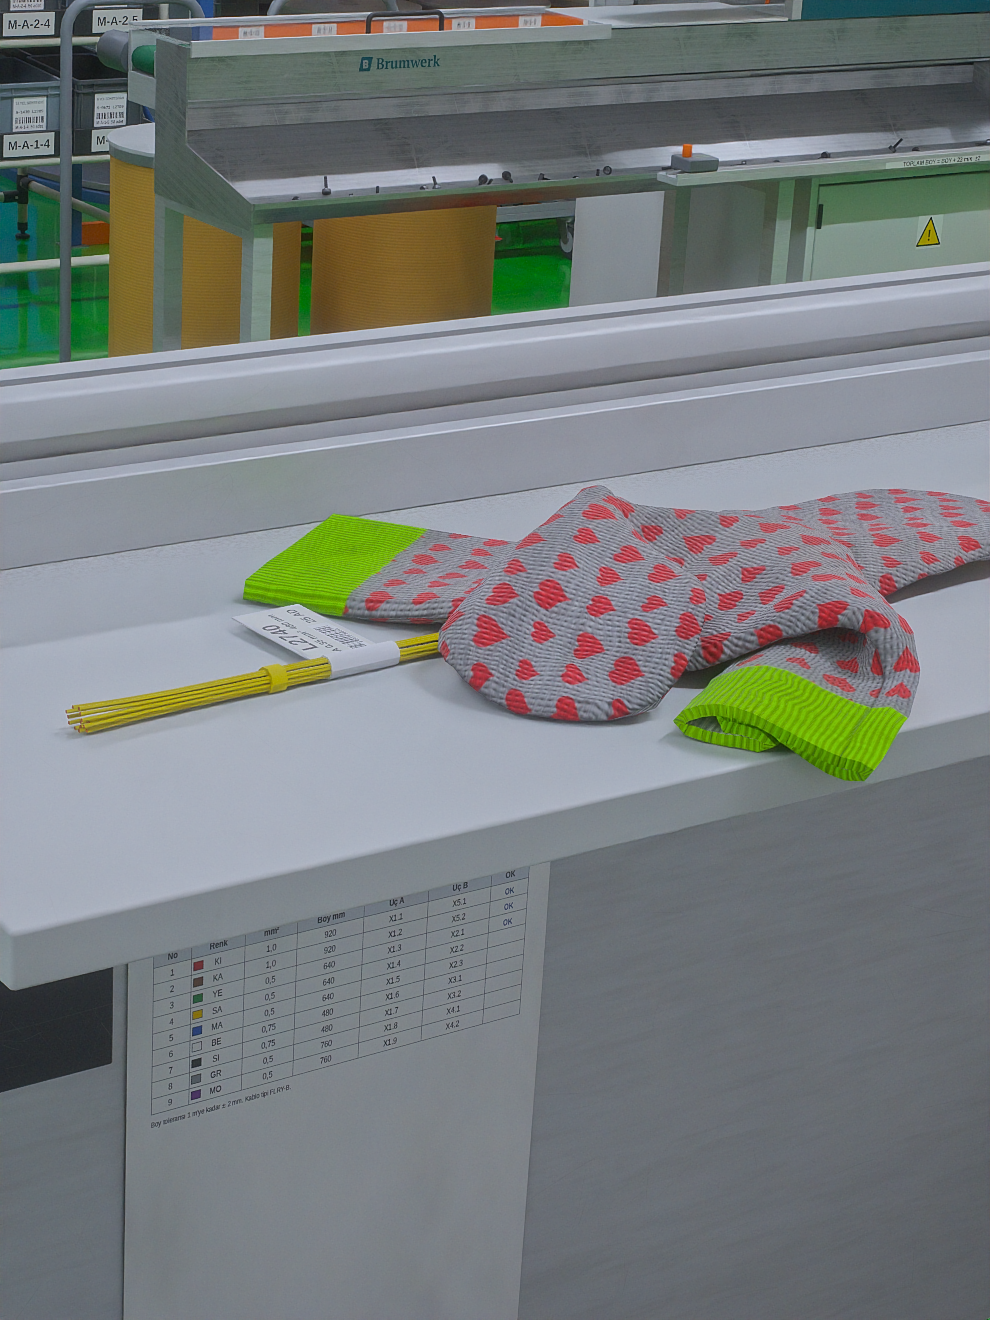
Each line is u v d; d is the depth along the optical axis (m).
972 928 1.449
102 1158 1.174
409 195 5.036
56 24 7.121
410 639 0.965
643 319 1.190
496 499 1.144
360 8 7.885
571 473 1.167
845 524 1.106
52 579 1.023
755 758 0.900
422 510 1.125
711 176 5.335
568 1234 1.349
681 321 1.193
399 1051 1.248
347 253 6.111
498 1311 1.338
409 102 5.389
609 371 1.185
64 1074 0.802
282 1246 1.245
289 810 0.842
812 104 5.925
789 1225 1.441
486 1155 1.299
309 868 0.807
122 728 0.894
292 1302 1.259
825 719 0.906
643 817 0.876
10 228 8.280
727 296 1.239
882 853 1.391
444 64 5.275
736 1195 1.410
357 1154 1.253
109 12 7.190
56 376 1.058
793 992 1.386
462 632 0.938
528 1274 1.342
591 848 0.868
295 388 1.091
